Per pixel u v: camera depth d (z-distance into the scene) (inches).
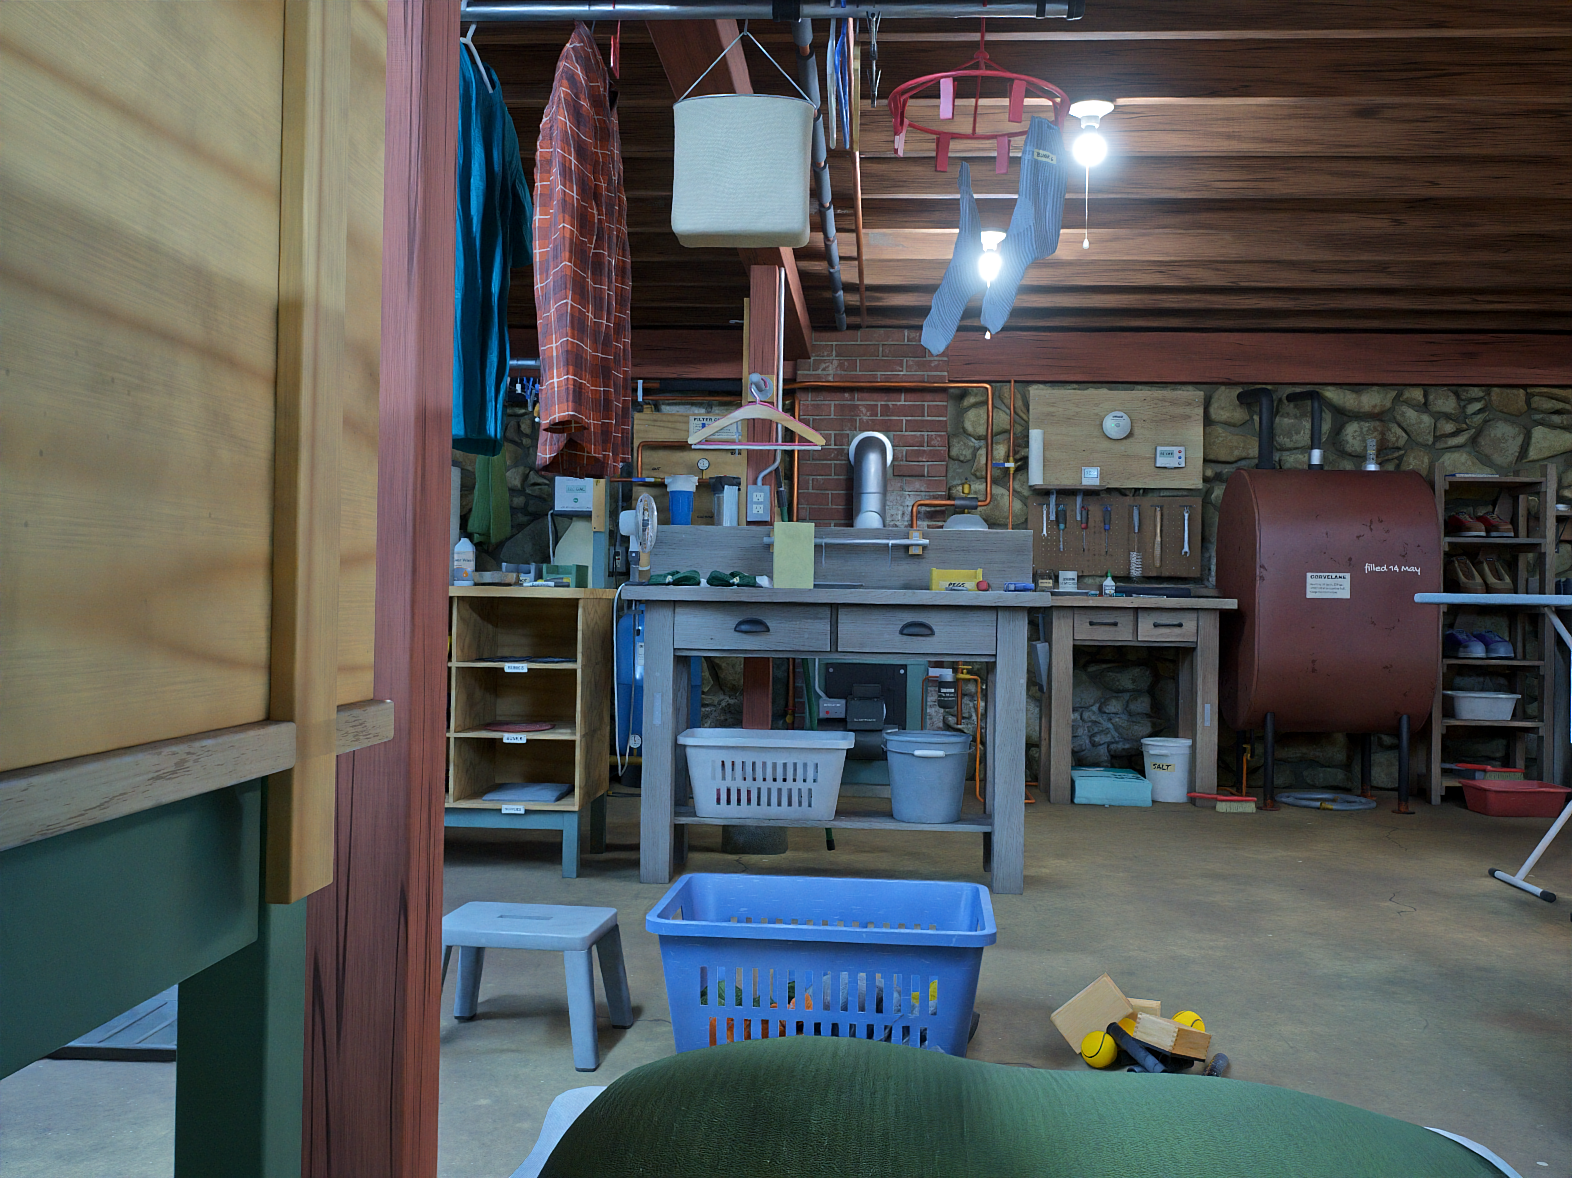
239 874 31.29
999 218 183.07
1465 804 234.31
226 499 27.77
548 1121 34.32
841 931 91.58
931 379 250.30
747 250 173.55
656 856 158.33
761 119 97.87
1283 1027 108.35
